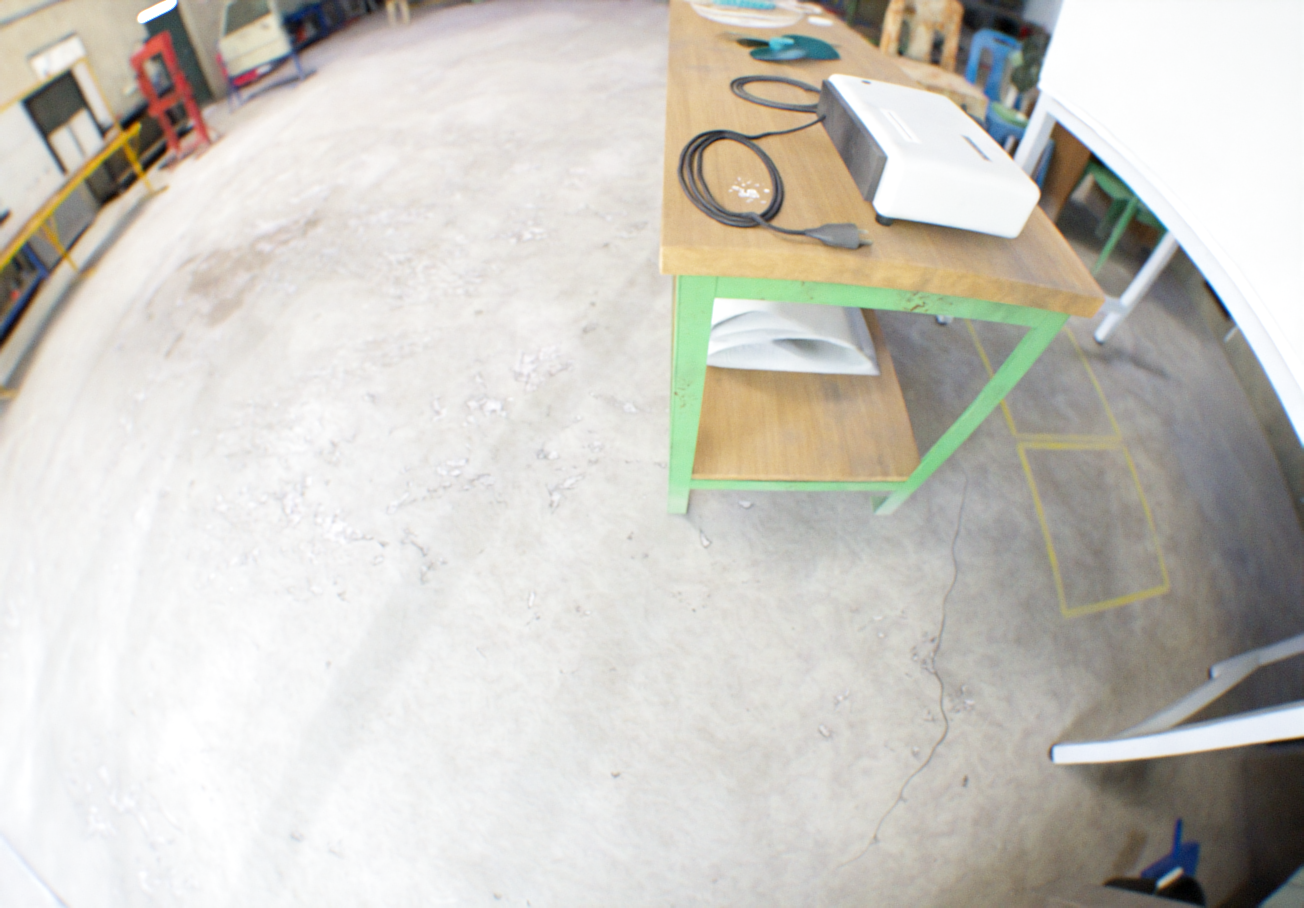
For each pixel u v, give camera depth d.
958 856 0.647
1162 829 0.508
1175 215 0.490
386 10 7.057
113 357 1.529
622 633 0.974
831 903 0.632
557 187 1.924
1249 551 0.895
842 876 0.665
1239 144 0.289
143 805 0.582
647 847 0.728
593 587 1.029
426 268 1.648
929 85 1.513
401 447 1.229
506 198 1.892
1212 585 0.870
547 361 1.381
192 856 0.547
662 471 1.184
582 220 1.772
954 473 1.160
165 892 0.448
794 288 0.536
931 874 0.635
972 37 5.361
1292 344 0.273
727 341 1.030
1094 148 0.661
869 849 0.693
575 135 2.227
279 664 0.894
